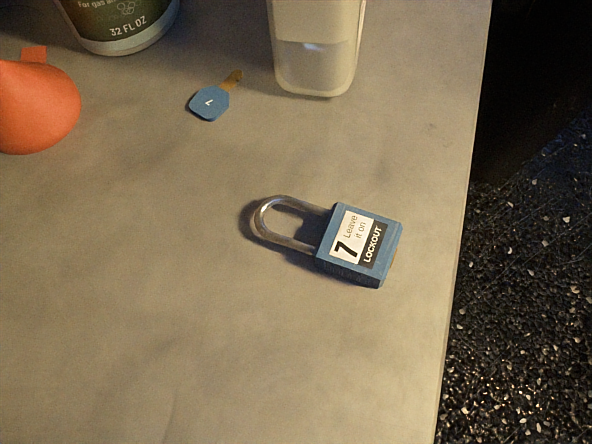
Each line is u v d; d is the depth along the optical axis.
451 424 1.093
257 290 0.297
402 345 0.284
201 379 0.278
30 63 0.330
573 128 1.372
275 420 0.270
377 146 0.333
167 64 0.359
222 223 0.313
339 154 0.331
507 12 0.819
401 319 0.290
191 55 0.362
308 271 0.301
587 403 1.107
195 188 0.322
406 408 0.272
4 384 0.278
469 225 1.267
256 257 0.305
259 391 0.276
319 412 0.272
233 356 0.283
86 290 0.298
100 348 0.285
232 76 0.351
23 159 0.331
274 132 0.338
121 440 0.267
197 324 0.290
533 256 1.235
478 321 1.177
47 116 0.324
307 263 0.303
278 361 0.282
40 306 0.294
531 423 1.093
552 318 1.178
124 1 0.321
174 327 0.289
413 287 0.297
